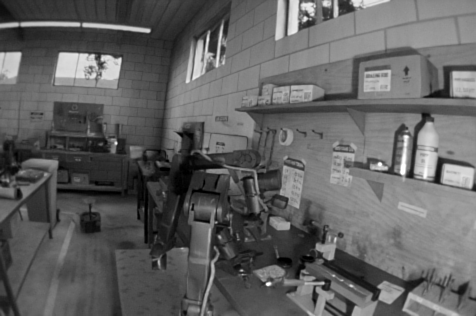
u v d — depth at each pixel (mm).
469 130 699
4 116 4140
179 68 4807
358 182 1198
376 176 915
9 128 4240
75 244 2633
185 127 3977
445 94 790
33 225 2359
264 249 1232
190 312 564
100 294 1856
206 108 3245
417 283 831
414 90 754
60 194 4386
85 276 2058
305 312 730
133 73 5461
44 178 2309
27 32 4106
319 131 1465
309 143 1538
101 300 1777
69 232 2902
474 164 677
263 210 822
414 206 910
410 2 902
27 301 1378
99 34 4964
